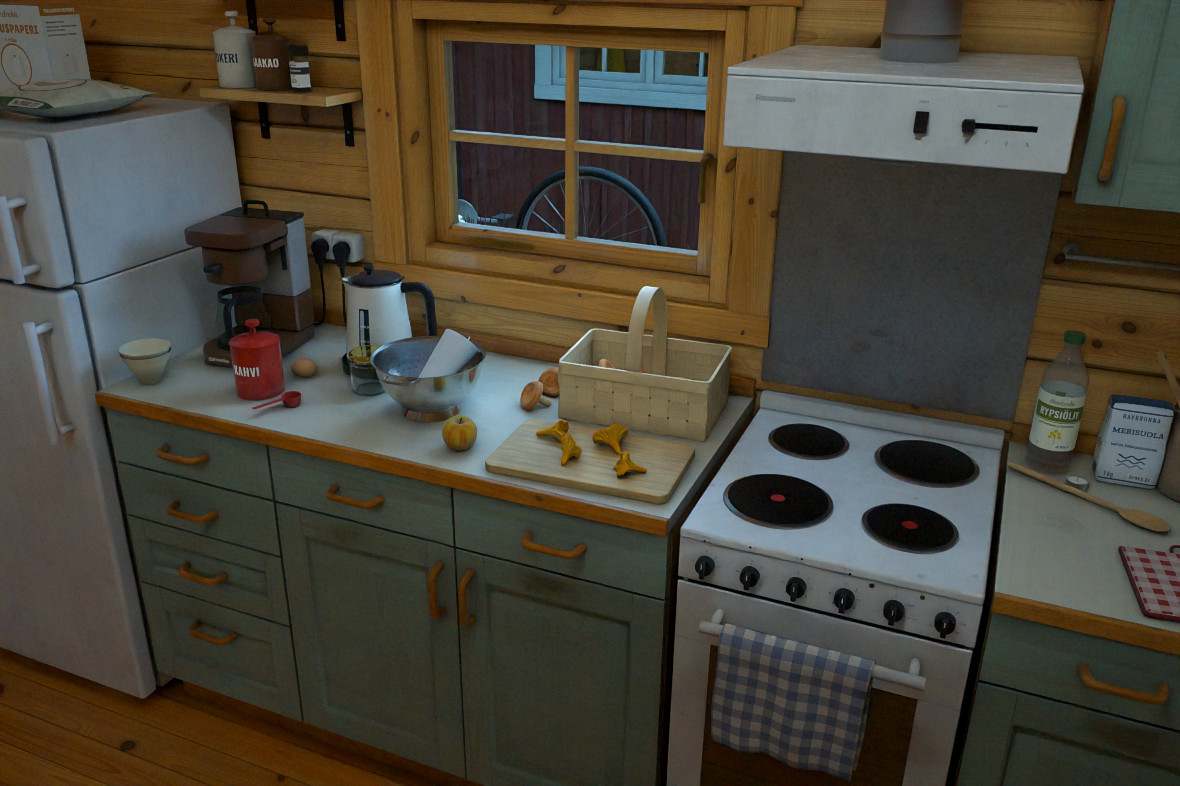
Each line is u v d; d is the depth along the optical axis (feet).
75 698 8.602
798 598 5.539
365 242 8.219
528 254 7.827
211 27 8.049
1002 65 5.208
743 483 6.092
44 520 7.980
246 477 7.015
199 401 7.119
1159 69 4.754
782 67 4.993
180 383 7.412
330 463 6.642
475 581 6.511
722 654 5.553
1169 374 5.762
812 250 6.752
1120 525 5.685
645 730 6.396
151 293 7.701
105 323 7.348
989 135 4.646
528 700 6.720
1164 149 4.858
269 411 6.976
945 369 6.688
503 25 7.236
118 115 7.452
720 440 6.632
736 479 6.193
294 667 7.572
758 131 5.060
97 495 7.592
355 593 7.011
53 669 8.947
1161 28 4.677
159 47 8.416
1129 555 5.326
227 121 8.131
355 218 8.171
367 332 7.421
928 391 6.788
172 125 7.615
